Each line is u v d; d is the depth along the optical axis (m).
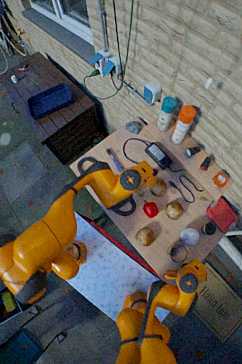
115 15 0.629
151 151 1.087
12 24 2.265
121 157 1.129
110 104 1.505
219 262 1.702
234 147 0.708
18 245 0.407
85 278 1.055
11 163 2.089
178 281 0.577
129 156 1.129
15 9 1.661
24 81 1.722
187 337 1.493
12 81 1.736
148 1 0.519
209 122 0.741
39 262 0.424
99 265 1.078
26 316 1.575
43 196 1.956
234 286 1.622
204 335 1.489
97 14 0.775
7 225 1.864
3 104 2.390
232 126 0.643
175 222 1.007
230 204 0.997
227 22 0.388
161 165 1.063
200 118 0.769
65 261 0.737
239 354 1.397
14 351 1.207
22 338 1.243
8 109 2.356
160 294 0.599
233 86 0.522
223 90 0.570
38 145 2.147
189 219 1.009
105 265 1.078
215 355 1.415
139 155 1.130
